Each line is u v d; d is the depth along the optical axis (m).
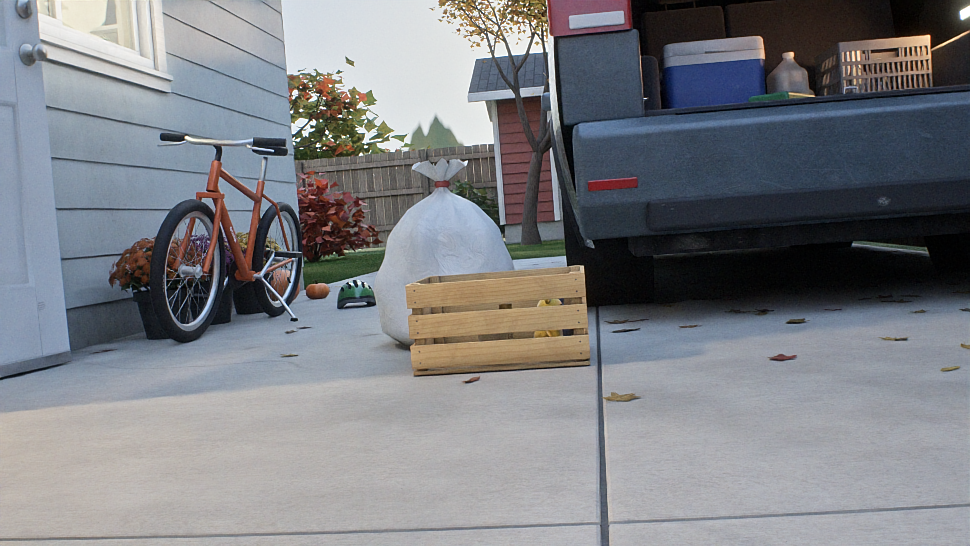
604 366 1.963
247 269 3.553
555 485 1.115
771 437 1.257
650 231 2.587
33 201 2.641
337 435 1.487
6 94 2.560
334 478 1.224
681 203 2.499
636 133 2.505
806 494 1.000
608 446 1.283
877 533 0.864
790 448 1.193
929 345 1.890
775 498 0.996
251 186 4.919
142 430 1.644
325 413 1.680
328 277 6.685
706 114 2.501
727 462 1.153
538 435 1.382
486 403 1.660
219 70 4.573
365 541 0.963
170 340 3.221
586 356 1.974
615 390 1.686
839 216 2.456
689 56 3.277
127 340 3.339
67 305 3.109
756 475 1.087
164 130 3.941
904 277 3.438
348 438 1.459
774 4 3.663
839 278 3.615
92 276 3.286
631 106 2.599
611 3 2.579
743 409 1.444
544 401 1.637
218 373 2.305
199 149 4.284
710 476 1.099
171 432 1.608
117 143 3.526
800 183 2.462
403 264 2.458
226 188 4.575
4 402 2.082
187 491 1.210
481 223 2.469
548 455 1.260
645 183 2.511
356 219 10.913
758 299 3.070
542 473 1.172
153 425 1.683
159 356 2.764
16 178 2.593
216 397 1.944
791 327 2.331
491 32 11.442
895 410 1.350
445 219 2.461
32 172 2.643
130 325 3.542
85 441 1.581
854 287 3.214
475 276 2.280
